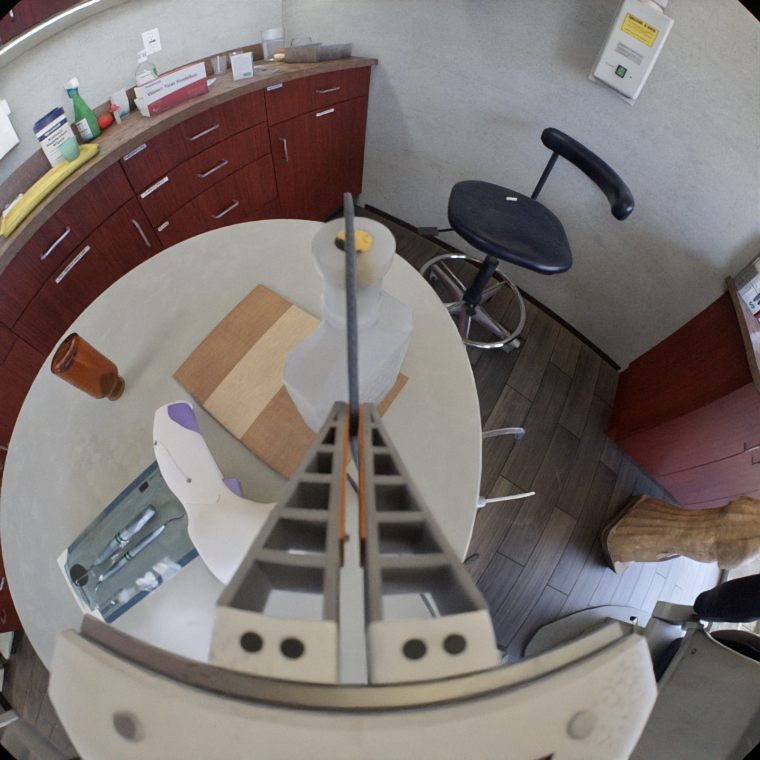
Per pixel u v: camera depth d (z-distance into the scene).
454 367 0.270
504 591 0.890
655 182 0.567
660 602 0.487
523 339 1.318
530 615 0.846
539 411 1.183
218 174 0.714
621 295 1.015
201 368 0.243
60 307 0.476
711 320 0.657
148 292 0.275
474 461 0.237
